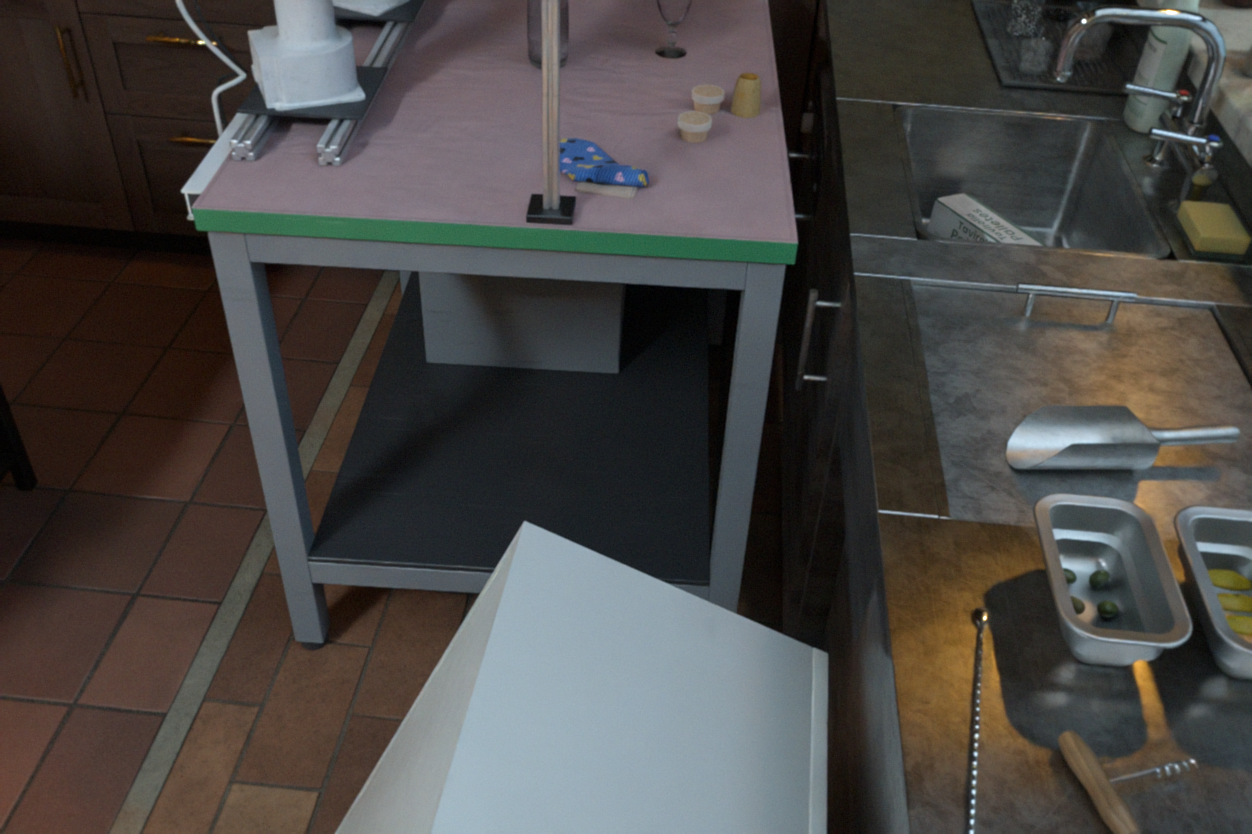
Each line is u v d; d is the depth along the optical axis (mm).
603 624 1116
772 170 1660
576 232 1511
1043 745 937
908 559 1093
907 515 1140
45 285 2949
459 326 2301
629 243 1517
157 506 2349
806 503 1817
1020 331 1411
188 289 2964
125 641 2081
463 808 921
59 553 2240
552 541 1161
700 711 1095
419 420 2218
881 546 1106
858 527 1386
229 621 2125
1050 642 1021
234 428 2545
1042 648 1016
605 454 2161
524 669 1039
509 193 1578
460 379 2321
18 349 2737
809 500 1789
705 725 1086
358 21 2039
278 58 1626
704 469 2139
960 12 2234
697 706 1097
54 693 1988
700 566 1949
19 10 2627
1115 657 972
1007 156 1922
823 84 2318
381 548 1954
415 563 1930
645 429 2222
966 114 1887
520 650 1051
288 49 1649
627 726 1046
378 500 2043
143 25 2620
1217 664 999
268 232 1533
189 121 2759
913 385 1305
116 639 2083
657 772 1026
